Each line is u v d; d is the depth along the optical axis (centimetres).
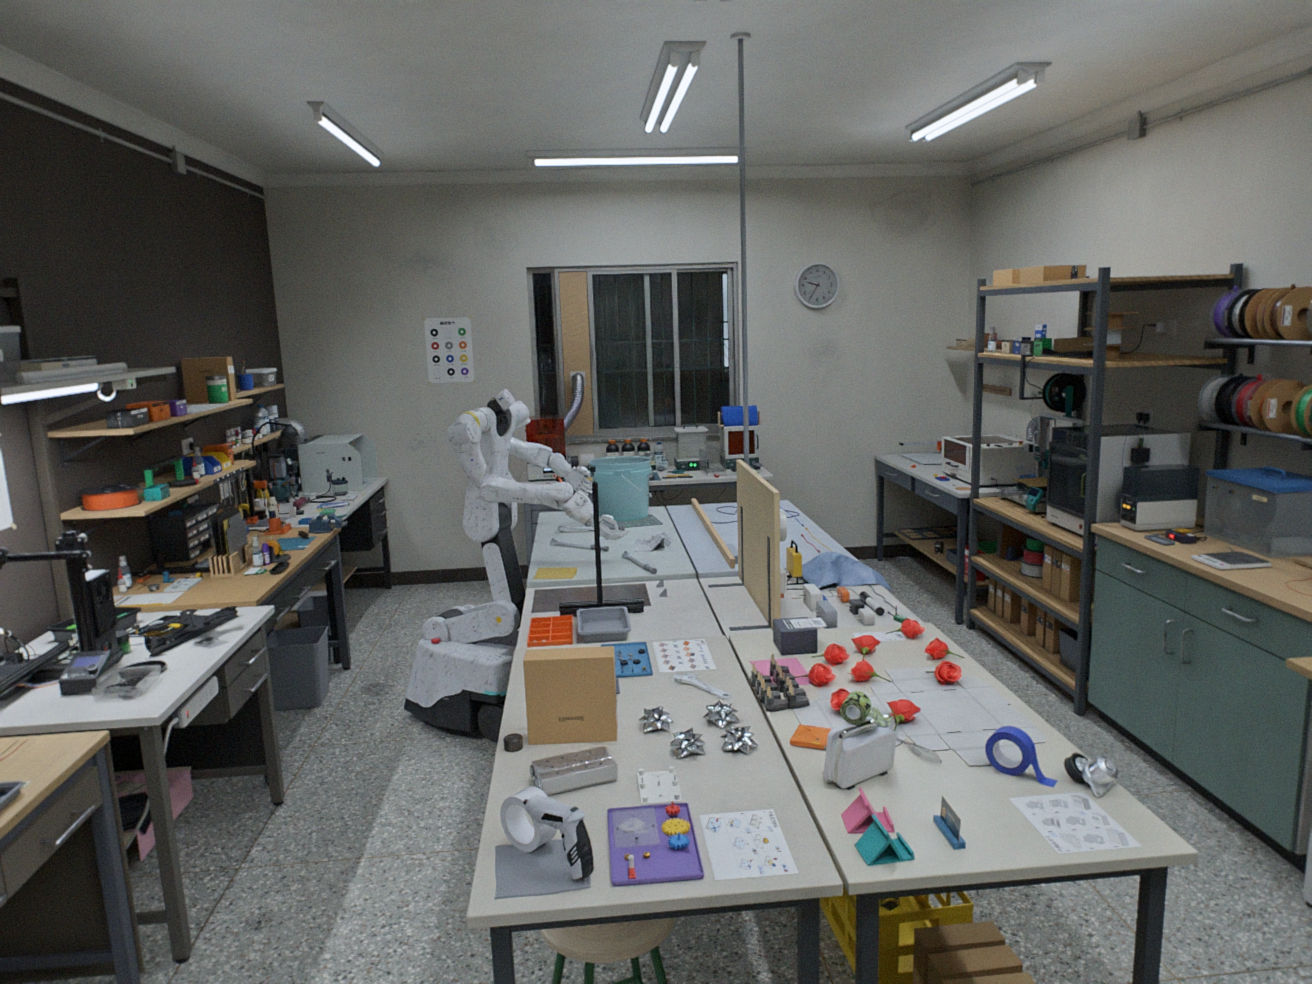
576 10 287.8
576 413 612.0
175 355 441.9
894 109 445.4
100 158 380.0
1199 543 349.3
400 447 618.5
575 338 619.9
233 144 480.9
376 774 370.3
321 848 319.1
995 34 327.0
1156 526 369.7
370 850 317.0
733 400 640.6
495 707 389.0
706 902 160.3
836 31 317.8
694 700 240.9
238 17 284.6
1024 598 447.5
